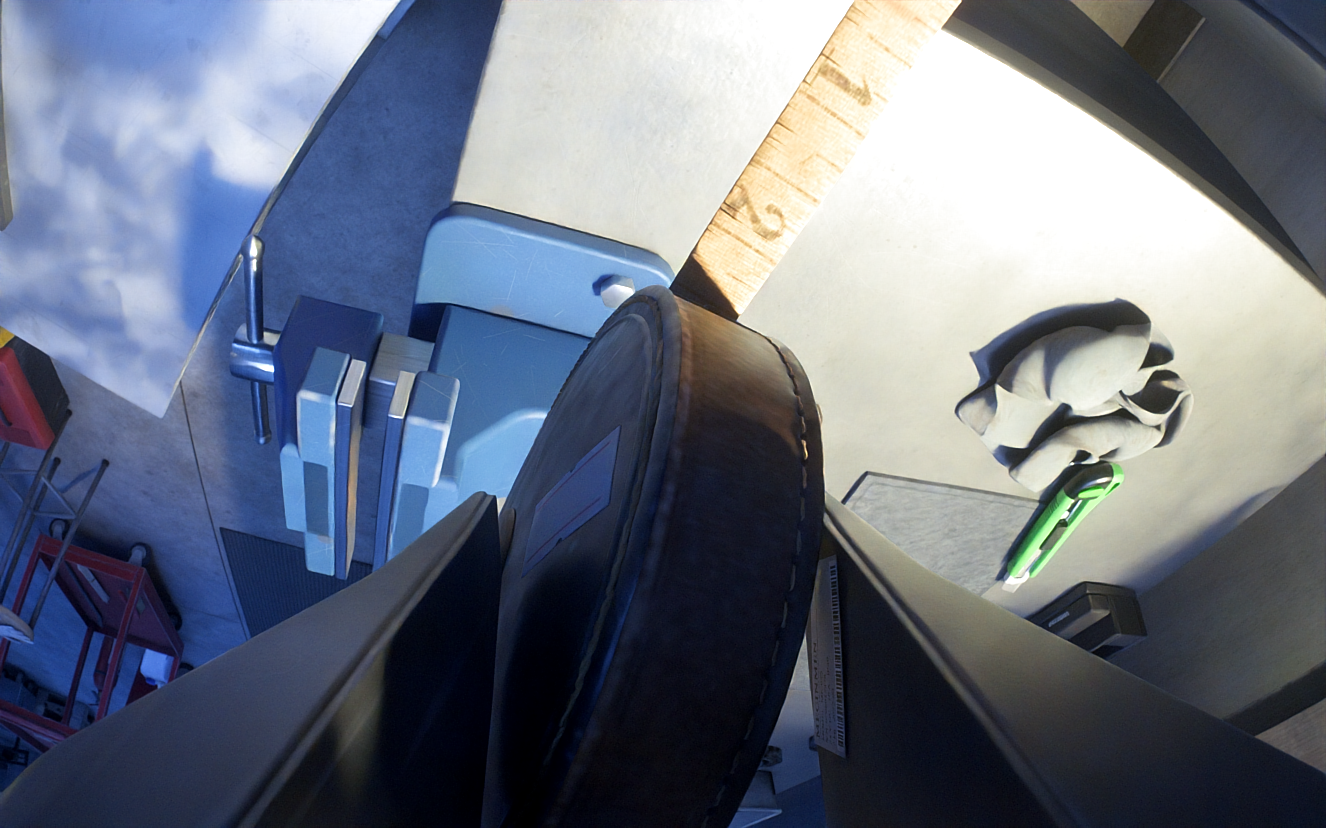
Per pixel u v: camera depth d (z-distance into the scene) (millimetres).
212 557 2440
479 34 1087
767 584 82
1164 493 566
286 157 377
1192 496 571
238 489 2087
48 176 362
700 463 85
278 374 332
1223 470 541
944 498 555
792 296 410
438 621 72
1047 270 388
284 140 368
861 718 73
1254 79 770
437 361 366
